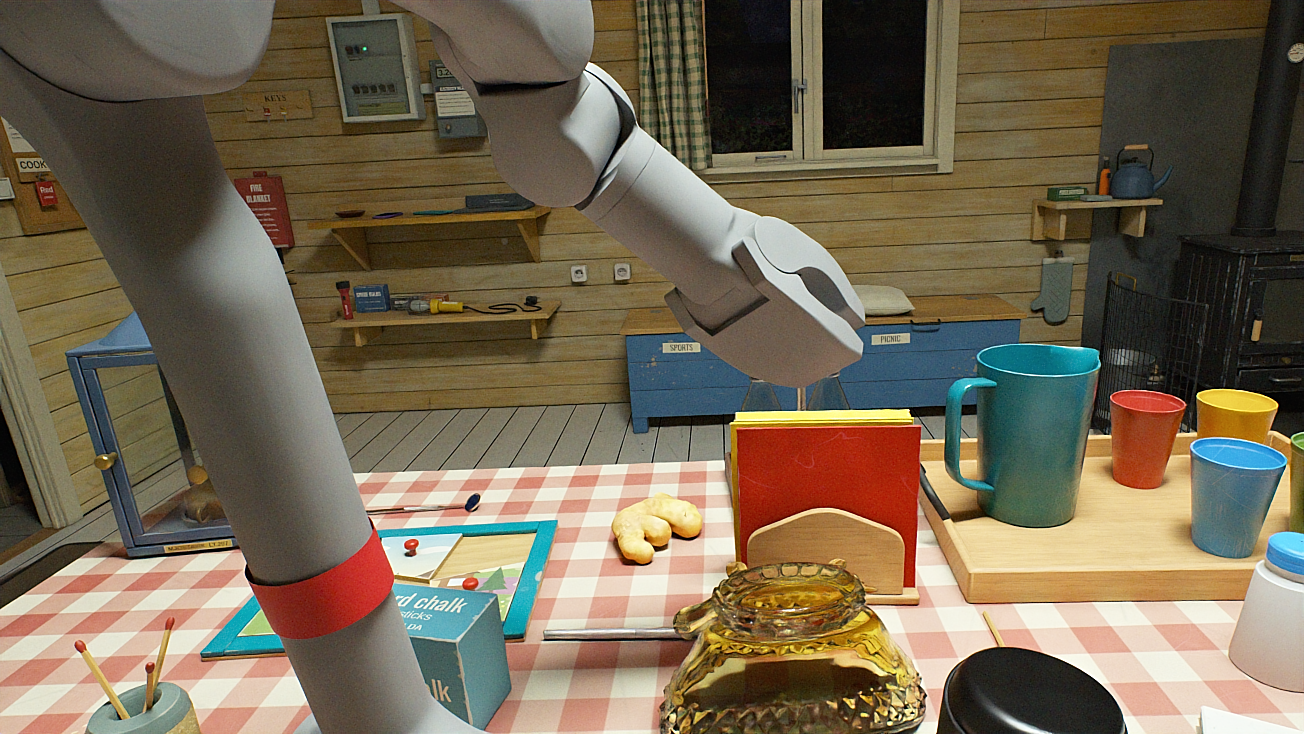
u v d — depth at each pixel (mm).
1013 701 431
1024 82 3113
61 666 667
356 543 296
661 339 3050
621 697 595
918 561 762
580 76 445
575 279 3345
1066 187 3163
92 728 514
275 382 258
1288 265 2739
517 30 376
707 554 795
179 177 240
